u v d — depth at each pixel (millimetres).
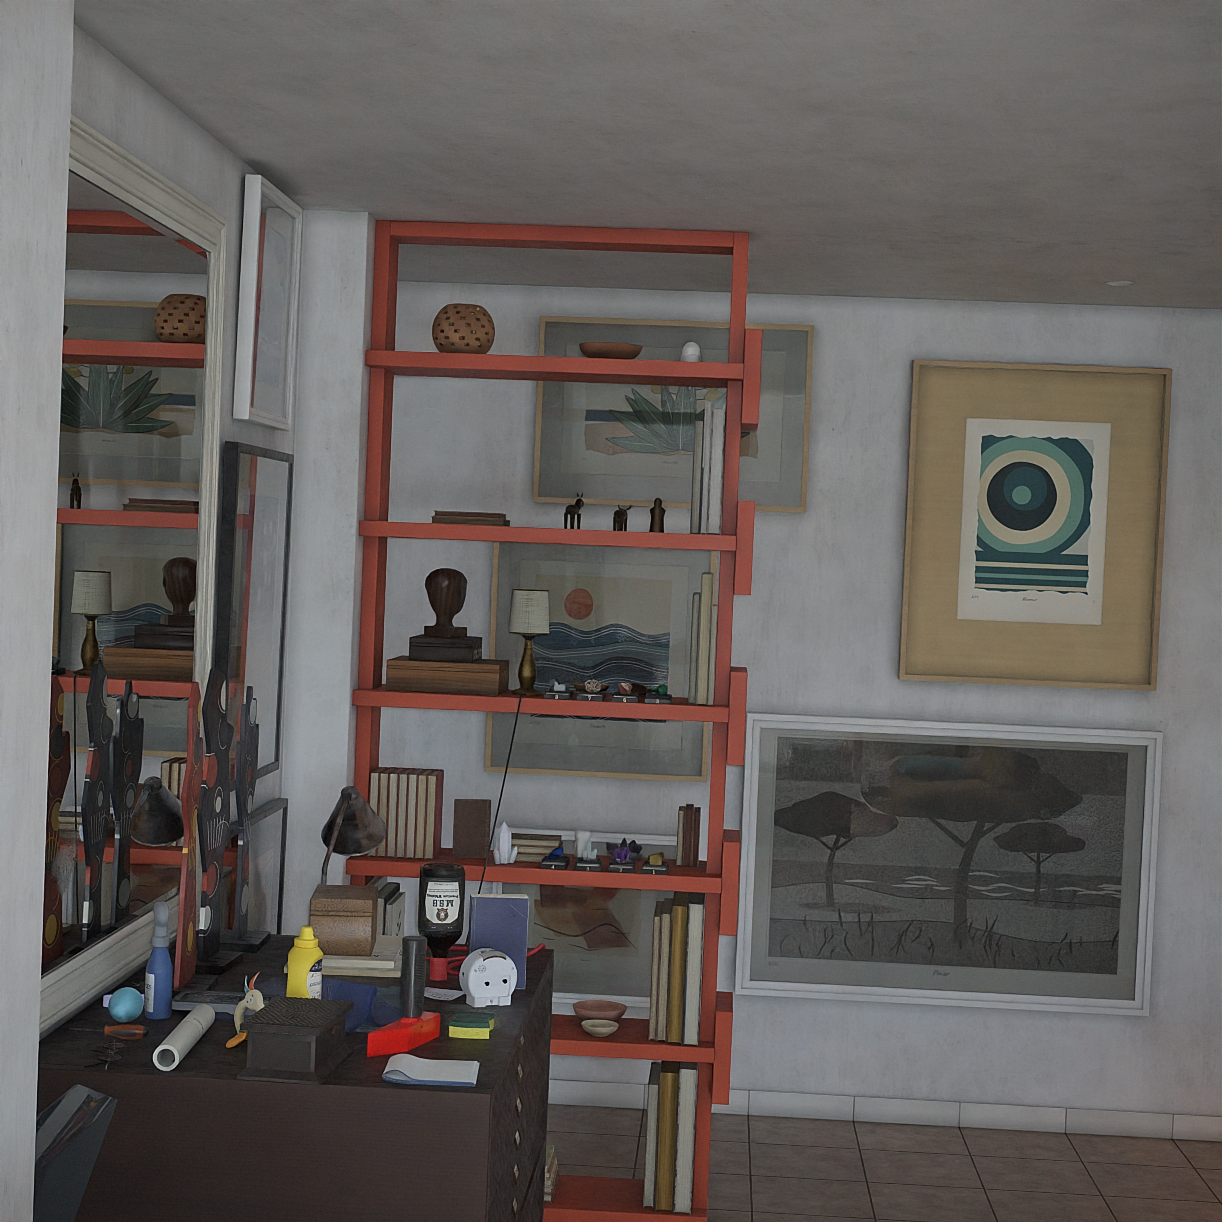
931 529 6679
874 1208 5859
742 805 6768
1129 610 6651
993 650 6680
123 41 3621
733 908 5448
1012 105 3834
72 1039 3508
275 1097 3290
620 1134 6496
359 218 5397
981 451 6663
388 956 4190
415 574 6811
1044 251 5581
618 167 4616
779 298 6721
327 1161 3288
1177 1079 6710
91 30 3551
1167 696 6681
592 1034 5512
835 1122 6738
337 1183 3288
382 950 4249
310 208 5369
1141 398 6627
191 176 4296
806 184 4730
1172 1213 5926
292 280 5144
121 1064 3357
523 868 5455
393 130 4306
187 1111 3299
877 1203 5905
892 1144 6510
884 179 4628
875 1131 6651
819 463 6727
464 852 5595
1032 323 6676
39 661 2550
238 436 4803
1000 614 6676
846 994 6717
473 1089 3293
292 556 5429
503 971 3898
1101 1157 6462
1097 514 6648
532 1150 4254
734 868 5445
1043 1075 6734
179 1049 3344
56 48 2516
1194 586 6668
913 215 5091
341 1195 3288
